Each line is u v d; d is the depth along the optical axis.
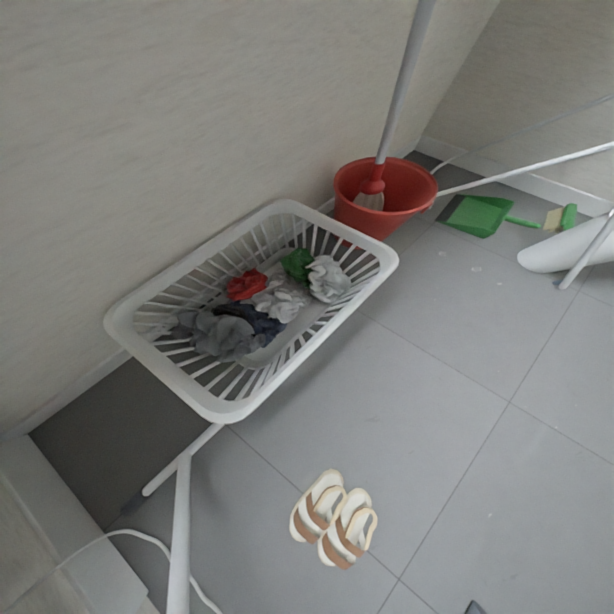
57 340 0.361
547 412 0.514
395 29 0.356
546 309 0.621
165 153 0.256
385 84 0.451
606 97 0.500
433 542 0.424
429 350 0.575
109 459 0.482
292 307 0.491
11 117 0.163
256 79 0.264
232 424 0.508
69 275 0.289
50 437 0.500
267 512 0.444
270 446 0.490
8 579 0.329
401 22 0.354
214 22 0.200
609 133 0.585
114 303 0.388
